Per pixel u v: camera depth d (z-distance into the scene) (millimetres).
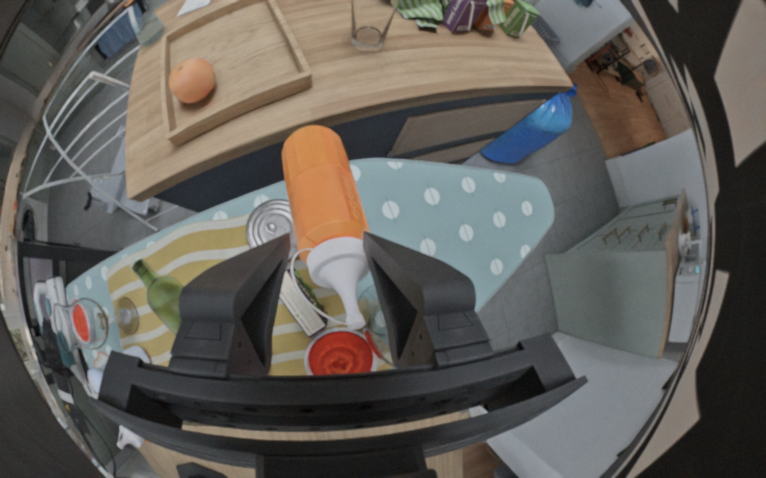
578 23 973
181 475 338
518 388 66
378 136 492
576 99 1534
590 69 1648
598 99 1599
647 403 316
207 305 65
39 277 421
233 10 333
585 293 1076
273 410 54
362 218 172
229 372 58
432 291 76
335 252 145
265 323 101
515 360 63
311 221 156
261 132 337
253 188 526
